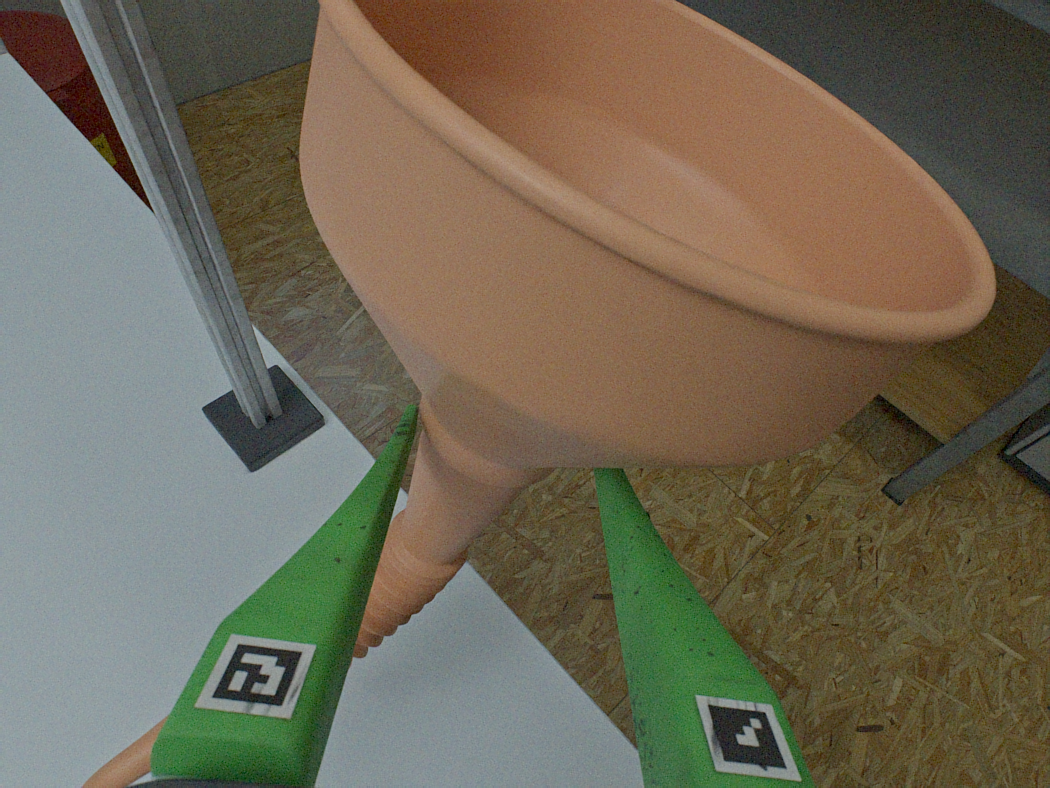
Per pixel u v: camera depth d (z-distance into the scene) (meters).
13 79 0.640
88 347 0.490
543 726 0.388
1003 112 1.390
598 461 0.135
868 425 1.502
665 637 0.128
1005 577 1.335
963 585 1.315
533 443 0.135
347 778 0.363
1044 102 1.331
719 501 1.352
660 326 0.095
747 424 0.111
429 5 0.170
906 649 1.231
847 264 0.180
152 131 0.270
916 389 1.288
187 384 0.483
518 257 0.095
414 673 0.395
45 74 1.226
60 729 0.359
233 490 0.443
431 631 0.409
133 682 0.376
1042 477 1.431
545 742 0.384
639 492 1.342
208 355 0.498
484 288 0.100
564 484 1.332
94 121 1.334
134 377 0.481
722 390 0.103
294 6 1.861
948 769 1.126
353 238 0.113
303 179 0.128
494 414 0.124
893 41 1.472
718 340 0.096
